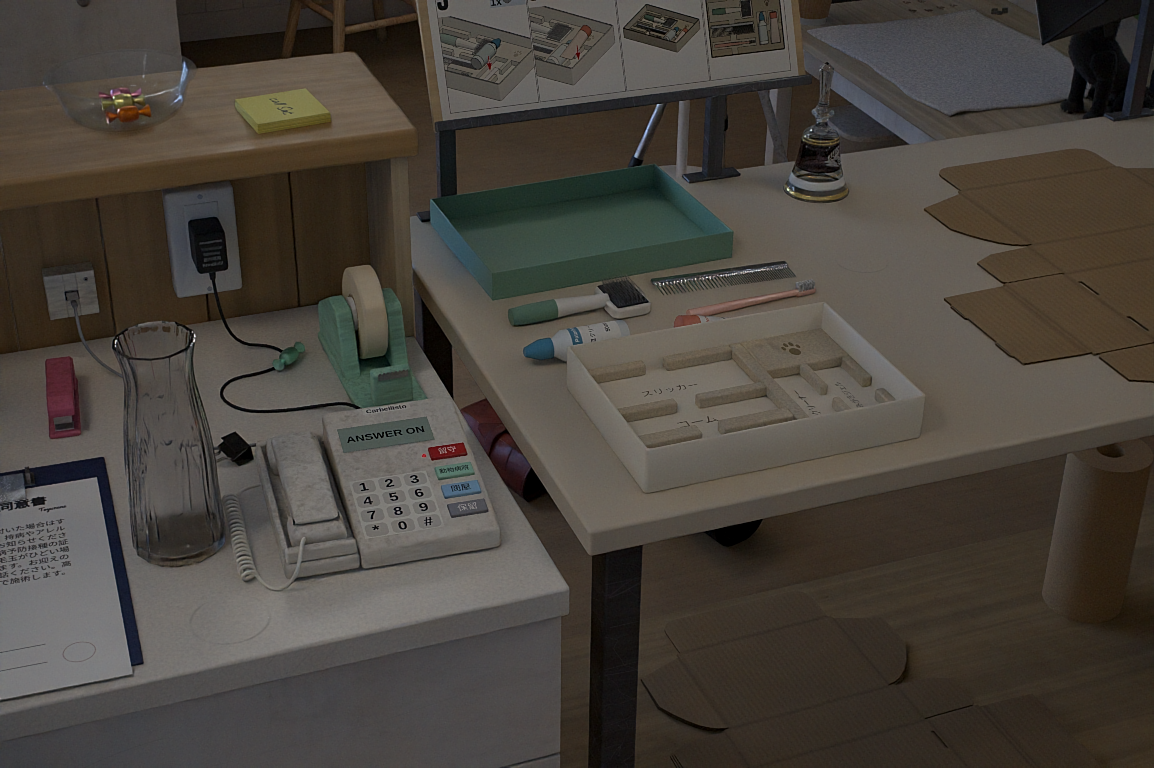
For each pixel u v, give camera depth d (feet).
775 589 8.103
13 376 5.822
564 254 6.355
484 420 9.920
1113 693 7.484
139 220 5.911
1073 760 7.074
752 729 7.216
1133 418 5.420
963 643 7.770
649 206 6.732
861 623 7.840
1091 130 7.494
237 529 4.985
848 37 12.689
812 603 7.964
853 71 12.105
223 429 5.544
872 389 5.507
